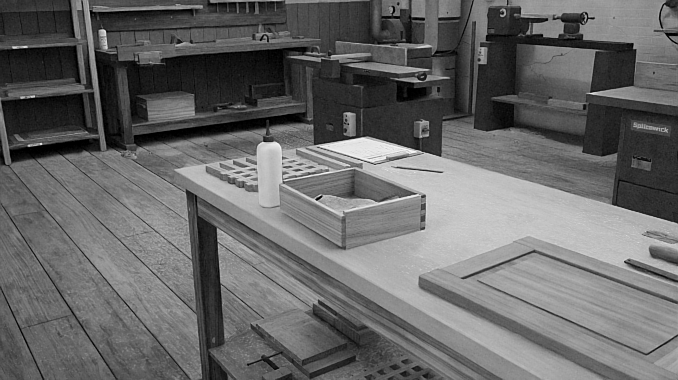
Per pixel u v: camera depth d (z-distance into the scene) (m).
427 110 4.621
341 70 4.409
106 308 2.932
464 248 1.459
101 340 2.664
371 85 4.294
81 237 3.782
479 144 5.832
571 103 5.655
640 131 2.862
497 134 6.211
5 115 5.719
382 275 1.329
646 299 1.170
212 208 1.994
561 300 1.172
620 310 1.133
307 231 1.575
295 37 6.670
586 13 5.466
